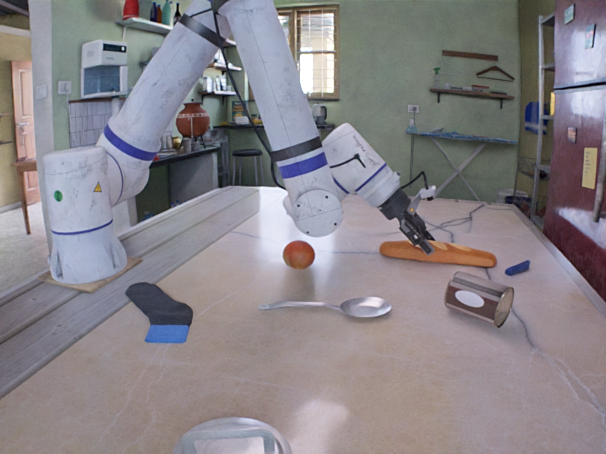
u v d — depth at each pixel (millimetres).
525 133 3540
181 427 420
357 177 898
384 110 4087
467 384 491
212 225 1235
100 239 802
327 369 544
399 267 905
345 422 438
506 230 1179
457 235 1132
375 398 480
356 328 652
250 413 453
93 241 787
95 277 786
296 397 485
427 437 403
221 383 509
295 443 405
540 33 1954
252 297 763
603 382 446
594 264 902
